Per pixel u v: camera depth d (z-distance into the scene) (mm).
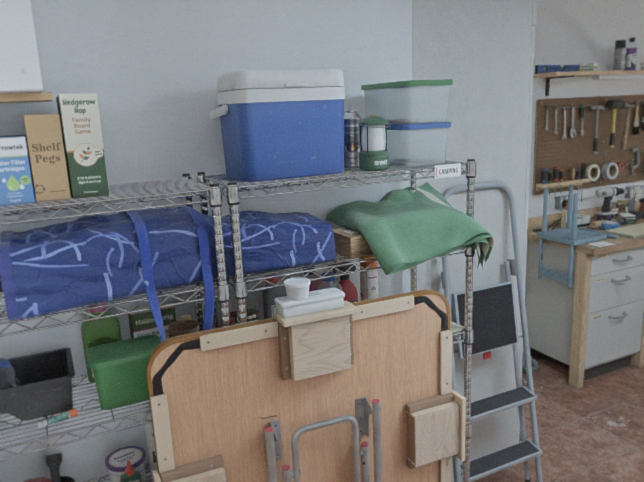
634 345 3639
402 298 1731
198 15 1769
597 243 3348
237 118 1577
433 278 2356
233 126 1620
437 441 1838
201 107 1824
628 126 4029
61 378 1515
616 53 3713
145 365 1555
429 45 2144
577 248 3341
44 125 1367
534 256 3710
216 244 1522
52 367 1700
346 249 1770
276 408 1641
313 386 1677
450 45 2184
